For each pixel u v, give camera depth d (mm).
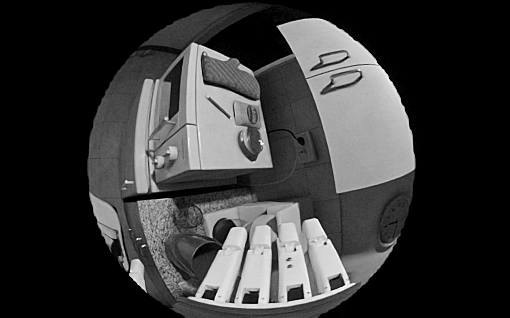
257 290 61
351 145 321
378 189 490
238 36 3068
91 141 675
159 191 536
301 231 490
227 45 2581
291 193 729
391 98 224
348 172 327
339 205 592
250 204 716
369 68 250
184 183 629
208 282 66
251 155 530
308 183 680
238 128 525
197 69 425
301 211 512
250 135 507
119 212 916
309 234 105
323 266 66
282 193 756
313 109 656
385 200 462
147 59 1225
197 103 410
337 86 329
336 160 346
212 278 70
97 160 780
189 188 644
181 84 414
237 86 527
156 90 569
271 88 780
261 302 50
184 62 423
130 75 1059
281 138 757
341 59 304
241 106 528
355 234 541
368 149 294
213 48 2235
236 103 519
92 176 691
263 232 120
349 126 322
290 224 125
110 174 911
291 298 50
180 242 416
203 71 433
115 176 956
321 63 345
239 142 498
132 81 1105
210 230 576
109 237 454
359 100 297
